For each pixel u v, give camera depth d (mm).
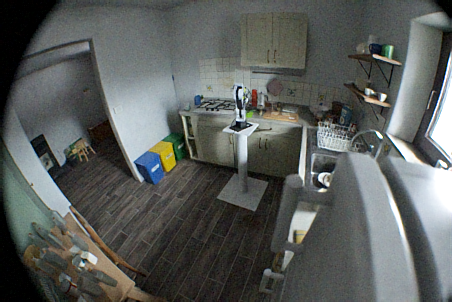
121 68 1452
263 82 2001
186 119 2151
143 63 1739
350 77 1583
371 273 65
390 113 825
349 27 1243
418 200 97
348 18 1184
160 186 2125
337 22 1264
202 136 2143
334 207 157
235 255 1375
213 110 1911
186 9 1626
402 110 744
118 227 1514
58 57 1524
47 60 1286
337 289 86
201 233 1564
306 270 190
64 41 678
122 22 1188
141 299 613
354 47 1360
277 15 1237
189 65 2162
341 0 1083
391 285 55
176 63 2193
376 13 801
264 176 2262
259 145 1863
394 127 831
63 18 540
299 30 1273
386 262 67
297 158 1845
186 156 2731
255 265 1291
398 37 600
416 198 99
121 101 1603
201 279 1170
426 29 386
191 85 2359
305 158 1093
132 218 1647
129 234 1463
